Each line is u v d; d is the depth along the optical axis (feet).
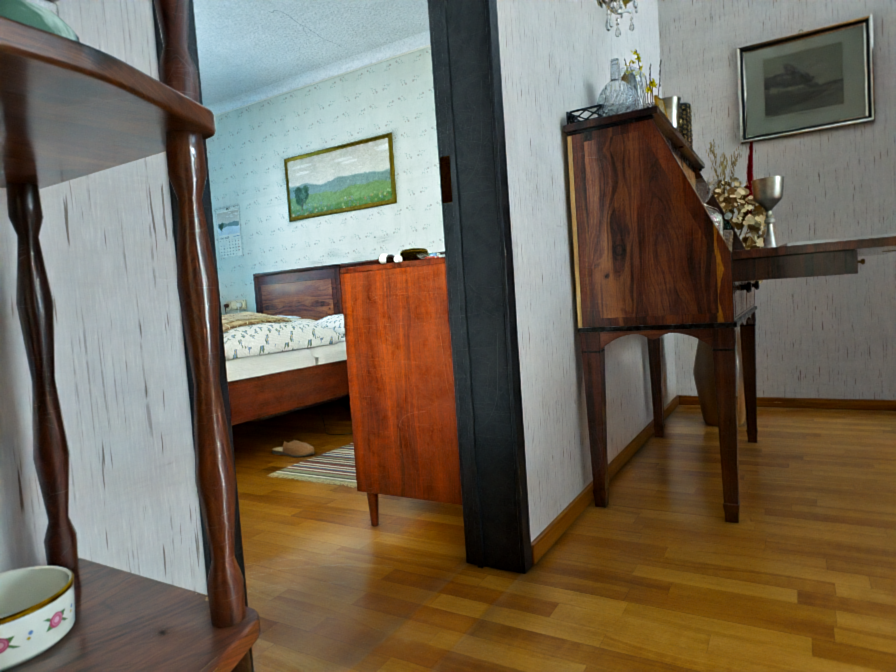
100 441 2.043
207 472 1.340
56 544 1.729
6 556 1.792
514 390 4.934
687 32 10.990
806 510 5.947
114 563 2.071
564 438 6.045
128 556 2.114
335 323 12.772
